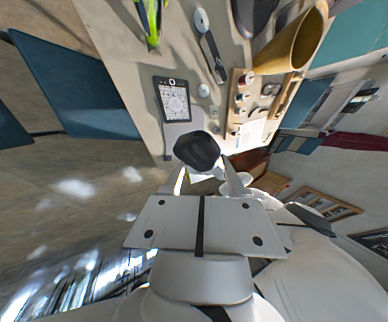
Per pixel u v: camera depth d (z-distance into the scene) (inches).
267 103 21.85
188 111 14.57
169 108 13.21
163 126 14.52
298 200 89.35
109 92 16.44
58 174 33.12
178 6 8.92
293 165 82.24
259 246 2.42
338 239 76.12
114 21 7.96
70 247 55.82
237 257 2.13
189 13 9.44
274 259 155.35
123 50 8.99
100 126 18.49
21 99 21.92
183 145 5.19
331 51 39.05
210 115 16.86
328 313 5.01
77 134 17.72
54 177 33.12
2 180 28.03
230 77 14.61
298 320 5.20
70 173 34.52
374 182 52.96
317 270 6.01
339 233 74.15
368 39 32.80
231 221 2.91
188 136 5.70
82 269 75.41
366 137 49.08
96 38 8.04
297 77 18.85
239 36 12.30
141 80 10.68
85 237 56.49
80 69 13.89
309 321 5.11
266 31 13.32
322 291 5.40
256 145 31.01
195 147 5.15
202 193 91.31
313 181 75.10
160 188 4.22
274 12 12.46
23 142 11.26
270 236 2.58
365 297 4.94
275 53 11.85
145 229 2.82
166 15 8.92
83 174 36.57
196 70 12.37
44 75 12.93
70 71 13.63
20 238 40.07
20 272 50.32
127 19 8.16
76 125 16.99
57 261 57.79
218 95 15.62
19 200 32.52
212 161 6.24
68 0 18.16
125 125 20.16
